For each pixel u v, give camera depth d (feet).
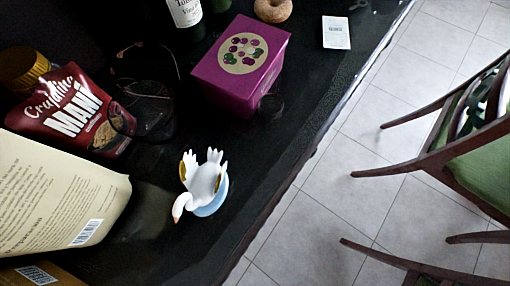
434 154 2.169
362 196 3.587
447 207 3.516
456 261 3.224
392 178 3.699
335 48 1.438
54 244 0.744
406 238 3.345
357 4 1.589
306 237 3.356
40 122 0.780
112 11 1.254
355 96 4.327
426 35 4.941
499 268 3.188
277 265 3.214
